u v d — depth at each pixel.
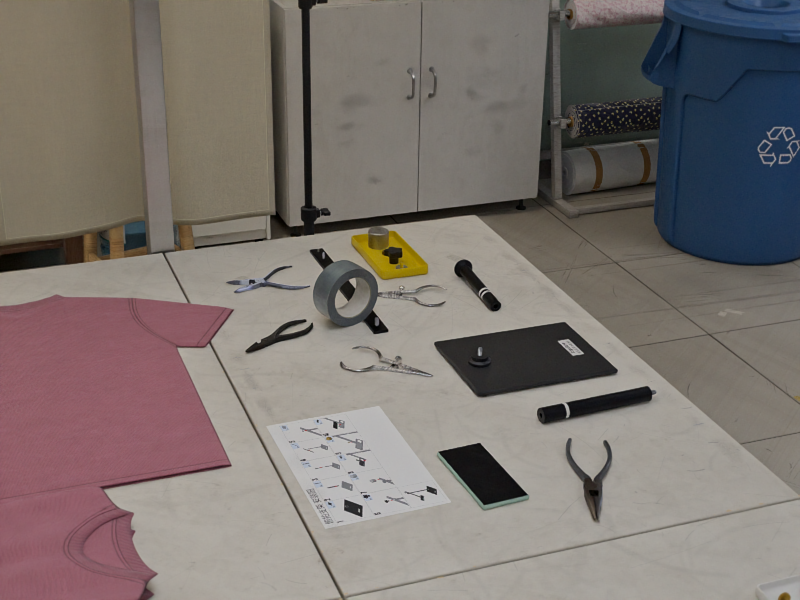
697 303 4.302
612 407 2.100
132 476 1.898
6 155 2.828
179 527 1.792
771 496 1.884
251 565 1.716
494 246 2.733
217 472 1.921
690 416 2.092
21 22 2.726
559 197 5.097
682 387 3.772
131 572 1.654
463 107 4.752
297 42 4.432
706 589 1.684
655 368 3.878
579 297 4.332
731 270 4.557
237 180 3.032
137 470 1.913
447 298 2.492
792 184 4.467
